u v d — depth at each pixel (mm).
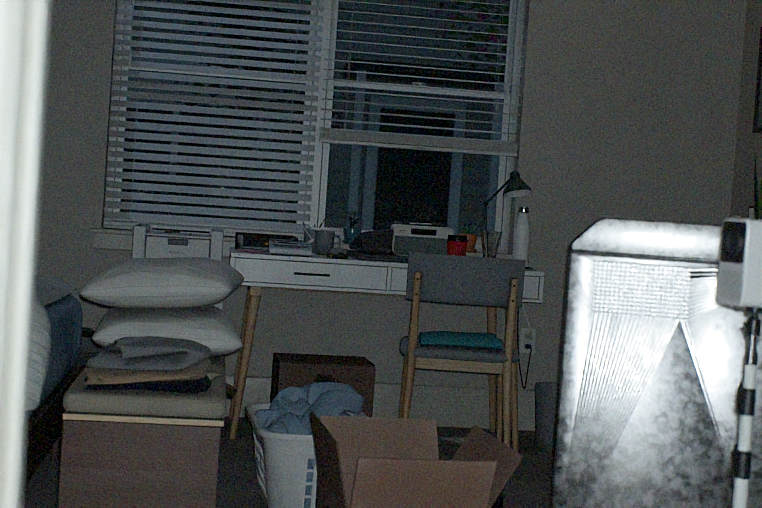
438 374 5804
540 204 5828
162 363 3243
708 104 5906
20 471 1049
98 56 5557
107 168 5663
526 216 5404
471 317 5811
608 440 3256
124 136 5592
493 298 4726
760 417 3181
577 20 5812
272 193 5707
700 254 3216
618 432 3250
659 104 5877
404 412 4740
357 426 3218
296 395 4340
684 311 3212
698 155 5910
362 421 3227
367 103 5708
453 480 2740
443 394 5796
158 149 5610
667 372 3223
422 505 2761
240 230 5662
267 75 5664
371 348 5760
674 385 3221
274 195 5697
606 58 5837
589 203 5856
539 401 5336
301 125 5712
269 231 5690
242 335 5539
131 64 5590
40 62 1018
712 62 5899
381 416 5765
